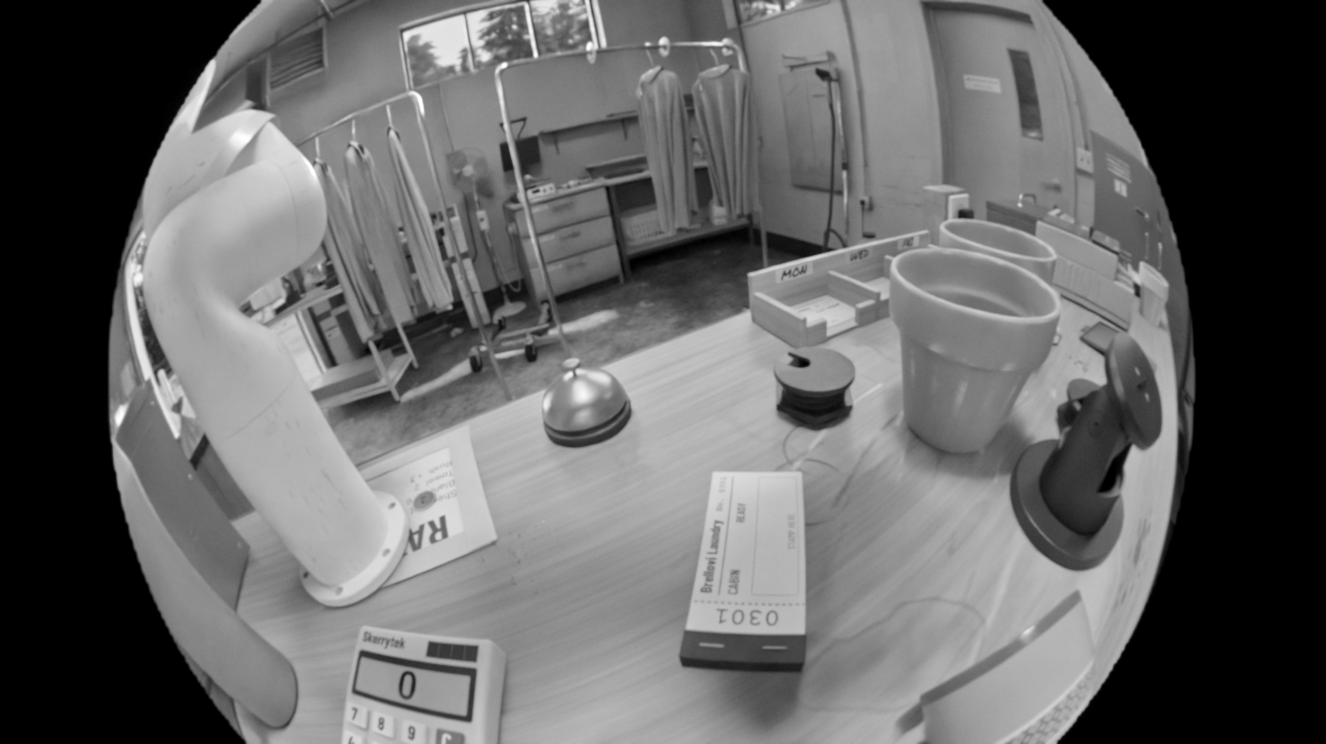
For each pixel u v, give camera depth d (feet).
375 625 0.723
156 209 0.297
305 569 0.812
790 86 8.442
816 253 10.695
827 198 9.479
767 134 10.283
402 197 3.832
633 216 11.166
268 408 0.604
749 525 0.806
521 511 1.008
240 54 3.286
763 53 8.728
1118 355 0.415
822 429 1.077
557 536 0.926
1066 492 0.555
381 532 0.897
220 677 0.270
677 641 0.669
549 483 1.083
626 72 10.550
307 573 0.811
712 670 0.608
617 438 1.199
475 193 9.639
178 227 0.332
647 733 0.521
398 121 8.487
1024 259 0.851
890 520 0.787
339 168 8.241
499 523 0.981
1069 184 3.684
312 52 5.183
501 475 1.136
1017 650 0.268
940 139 5.853
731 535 0.794
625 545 0.879
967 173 6.049
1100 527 0.488
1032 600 0.495
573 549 0.888
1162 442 0.517
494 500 1.053
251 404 0.565
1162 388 0.671
